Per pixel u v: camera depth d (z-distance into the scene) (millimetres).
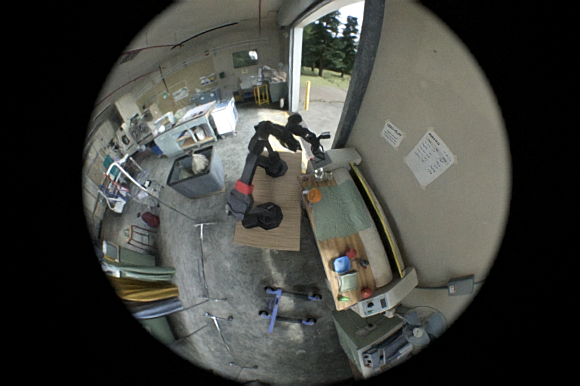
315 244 1302
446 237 274
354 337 295
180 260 1027
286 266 1256
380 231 725
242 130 2889
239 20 1099
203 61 2453
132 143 2080
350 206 793
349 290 470
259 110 3642
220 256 1230
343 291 459
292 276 1180
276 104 3969
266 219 717
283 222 790
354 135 1106
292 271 1220
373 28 287
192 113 2022
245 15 923
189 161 1505
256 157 387
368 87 713
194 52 1893
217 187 1577
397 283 384
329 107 4023
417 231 511
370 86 689
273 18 1377
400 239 660
